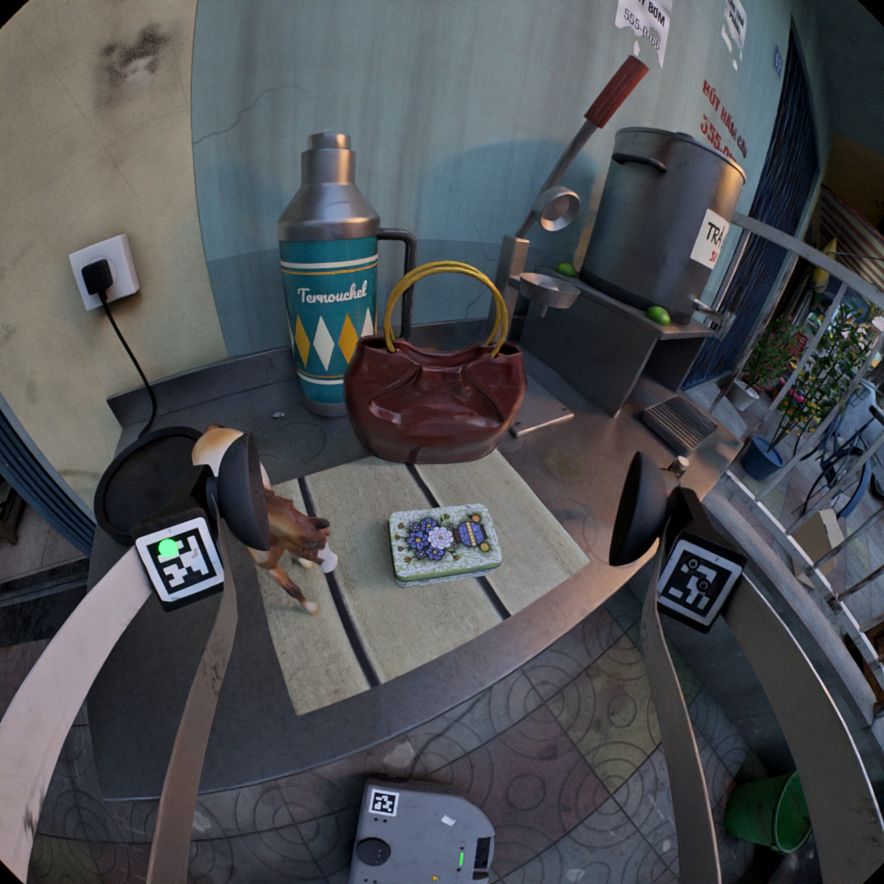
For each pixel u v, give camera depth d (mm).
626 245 410
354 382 307
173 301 332
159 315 331
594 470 412
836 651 335
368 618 245
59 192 132
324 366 372
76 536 582
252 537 79
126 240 233
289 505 147
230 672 187
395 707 194
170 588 54
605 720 676
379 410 329
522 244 393
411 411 331
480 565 266
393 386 311
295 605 242
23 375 217
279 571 200
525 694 748
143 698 143
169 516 55
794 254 361
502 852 390
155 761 109
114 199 193
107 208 193
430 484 363
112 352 312
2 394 197
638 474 104
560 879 306
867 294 236
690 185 290
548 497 369
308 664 207
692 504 74
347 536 301
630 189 357
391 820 382
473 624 252
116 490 265
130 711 129
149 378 375
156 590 51
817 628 401
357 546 295
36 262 159
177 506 59
